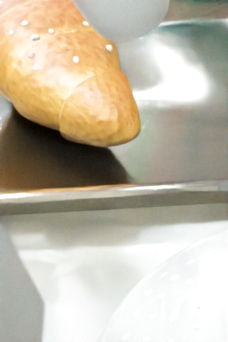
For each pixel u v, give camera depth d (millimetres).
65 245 200
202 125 266
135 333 125
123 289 180
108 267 189
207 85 306
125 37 153
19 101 249
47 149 251
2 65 254
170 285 134
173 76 319
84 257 194
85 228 208
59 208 206
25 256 195
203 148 247
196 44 364
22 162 242
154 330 122
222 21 404
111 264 190
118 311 140
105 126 231
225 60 337
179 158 240
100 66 242
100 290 180
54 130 267
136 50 358
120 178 228
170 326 120
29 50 242
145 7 143
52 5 259
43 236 205
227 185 190
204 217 211
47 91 237
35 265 191
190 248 158
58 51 240
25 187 225
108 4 137
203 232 203
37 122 254
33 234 206
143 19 147
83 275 186
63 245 200
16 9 258
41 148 252
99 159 242
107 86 234
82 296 178
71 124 235
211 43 364
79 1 136
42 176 232
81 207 207
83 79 236
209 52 350
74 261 192
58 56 239
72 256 194
